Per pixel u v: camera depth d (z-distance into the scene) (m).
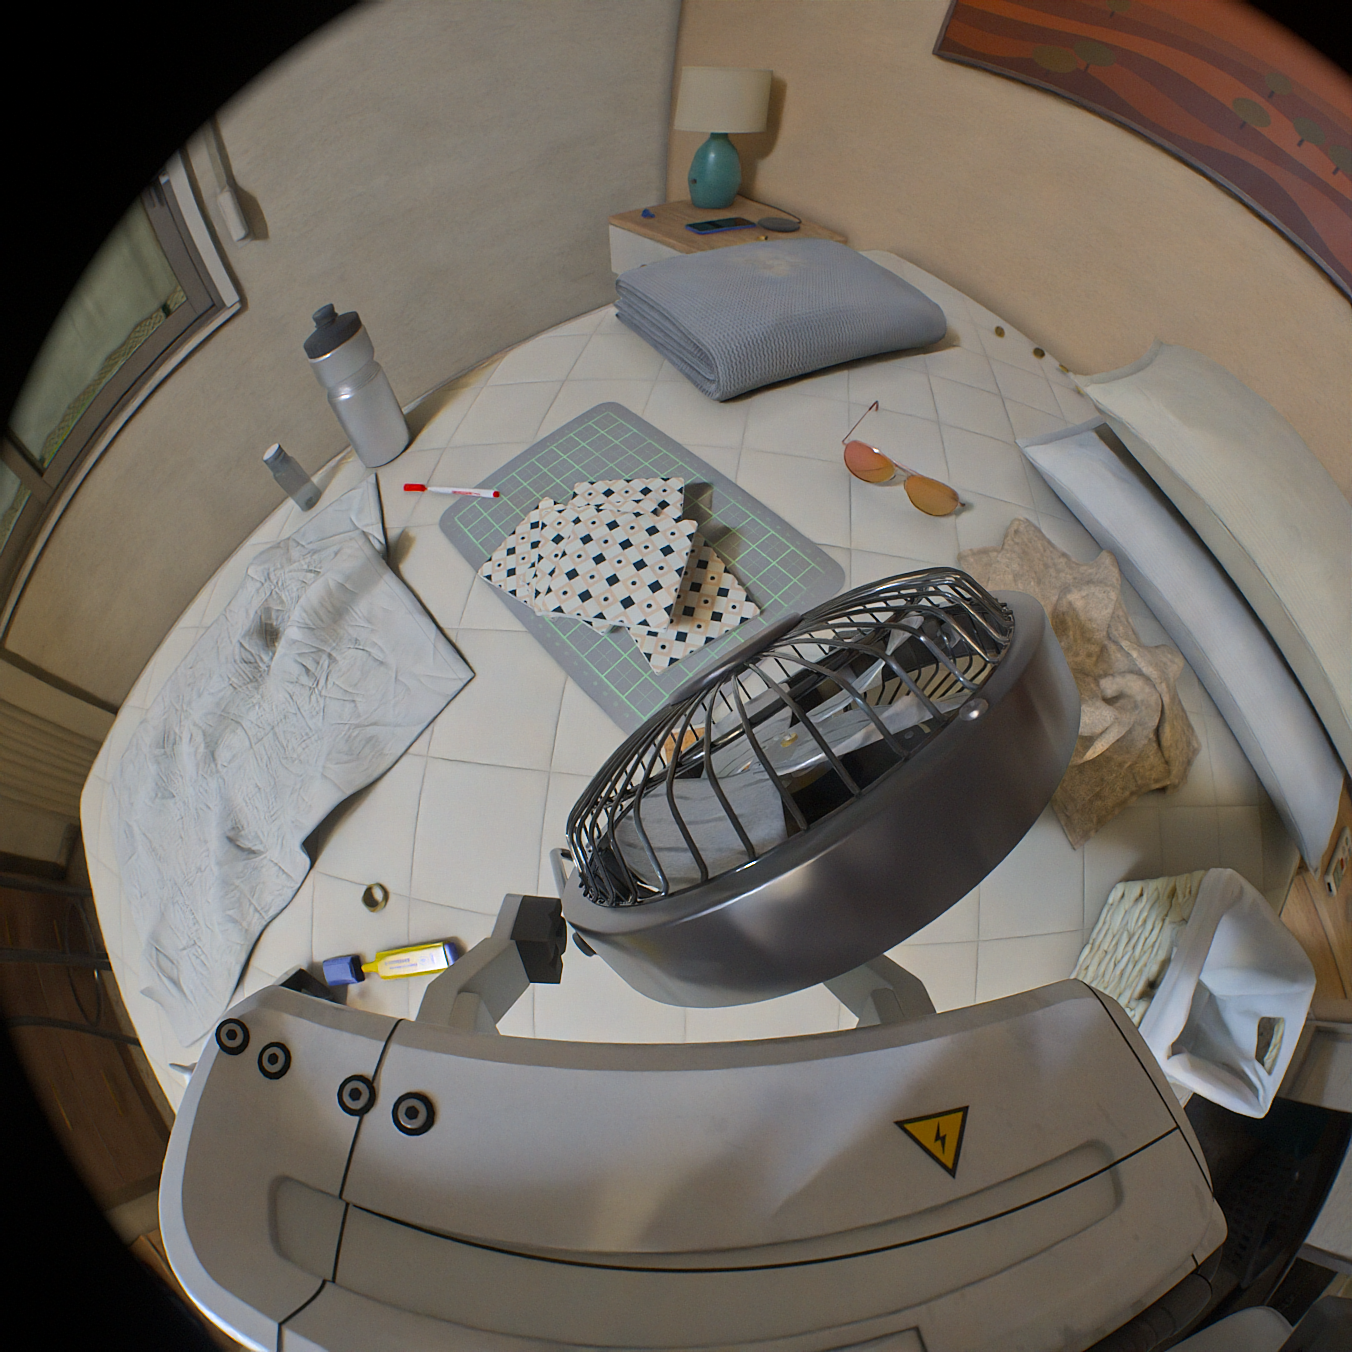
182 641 0.280
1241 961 0.304
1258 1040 0.975
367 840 0.301
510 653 0.365
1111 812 0.414
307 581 0.336
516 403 0.438
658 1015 0.314
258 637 0.287
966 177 0.498
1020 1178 0.055
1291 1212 0.331
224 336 0.324
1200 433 0.289
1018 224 0.526
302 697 0.308
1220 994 0.340
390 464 0.392
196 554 0.631
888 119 0.454
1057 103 0.267
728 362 0.416
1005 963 0.366
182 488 0.474
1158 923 0.312
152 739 0.232
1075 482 0.447
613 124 0.579
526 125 0.448
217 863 0.225
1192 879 0.301
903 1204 0.051
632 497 0.380
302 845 0.272
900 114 0.433
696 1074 0.069
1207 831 0.441
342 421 0.307
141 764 0.226
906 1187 0.054
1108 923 0.372
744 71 0.362
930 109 0.395
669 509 0.383
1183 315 0.456
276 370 0.533
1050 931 0.380
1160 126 0.196
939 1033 0.082
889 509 0.469
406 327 0.770
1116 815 0.422
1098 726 0.392
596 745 0.359
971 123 0.387
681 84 0.390
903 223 0.664
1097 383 0.335
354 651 0.332
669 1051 0.073
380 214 0.423
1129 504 0.424
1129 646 0.427
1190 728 0.467
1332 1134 0.378
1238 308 0.372
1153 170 0.282
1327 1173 0.321
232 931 0.219
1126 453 0.437
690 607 0.390
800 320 0.428
